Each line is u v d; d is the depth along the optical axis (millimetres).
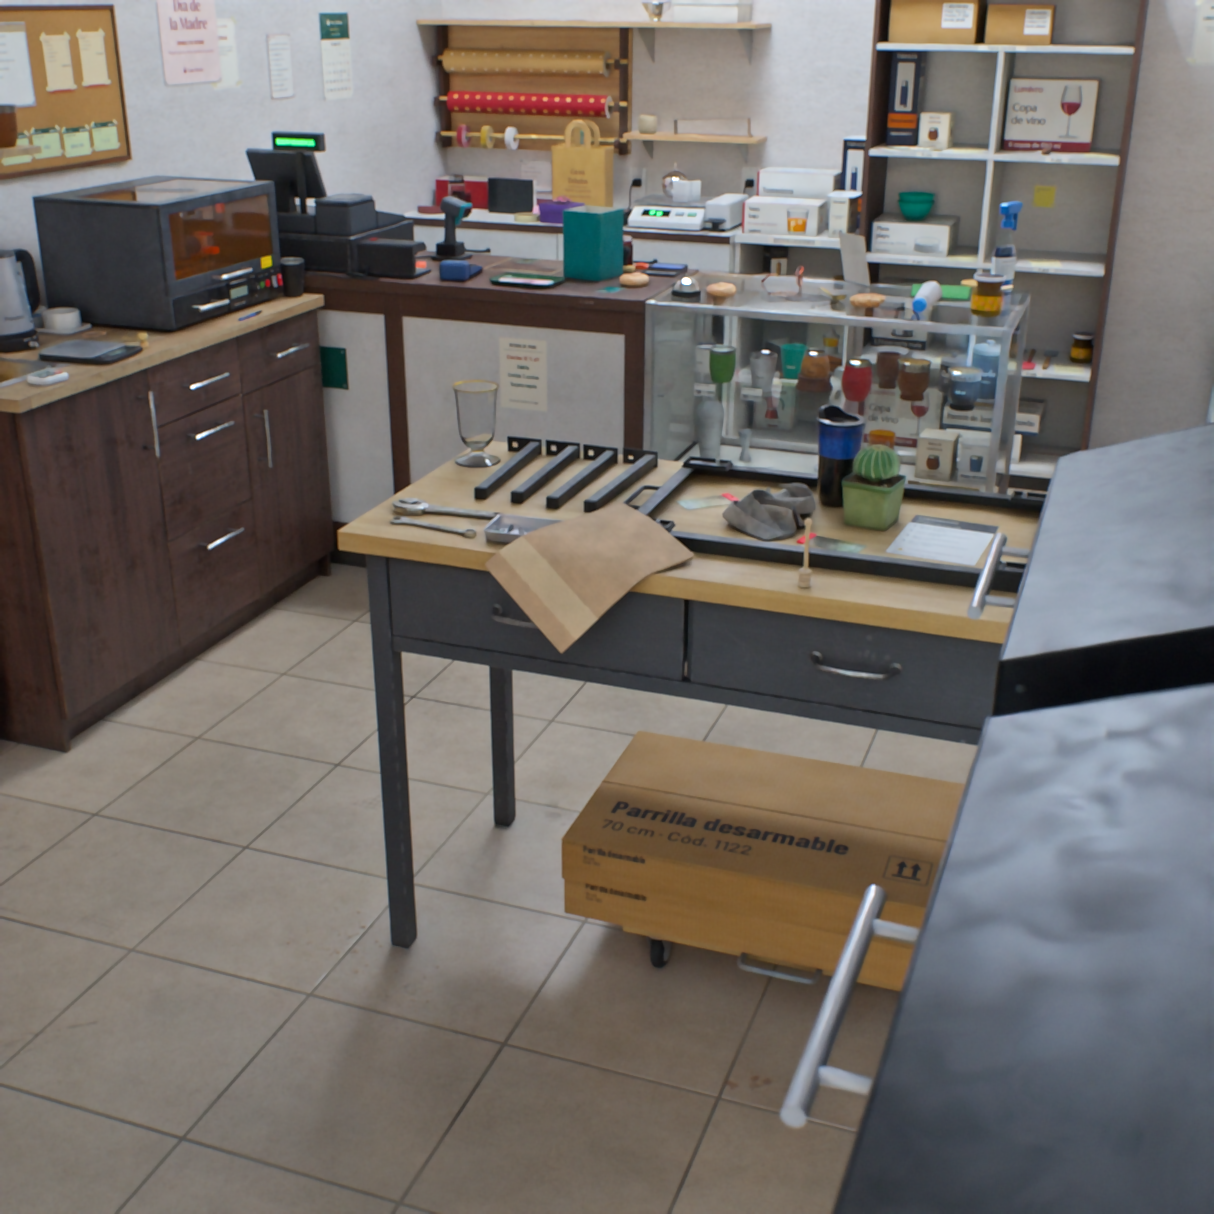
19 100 3916
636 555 2386
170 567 3888
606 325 4168
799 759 2994
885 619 2242
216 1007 2718
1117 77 5306
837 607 2262
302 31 5149
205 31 4634
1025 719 653
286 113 5125
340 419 4595
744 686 2415
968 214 5653
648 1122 2447
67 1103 2483
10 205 3957
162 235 3771
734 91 5797
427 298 4331
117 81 4273
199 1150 2383
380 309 4398
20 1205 2272
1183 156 5334
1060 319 5678
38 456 3355
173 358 3749
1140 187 5421
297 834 3277
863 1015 2707
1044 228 5577
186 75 4575
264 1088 2518
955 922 514
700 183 5976
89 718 3741
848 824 2763
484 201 6121
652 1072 2561
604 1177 2333
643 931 2757
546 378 4300
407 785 2776
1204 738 584
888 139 5437
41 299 4117
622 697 3924
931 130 5327
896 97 5374
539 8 5942
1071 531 880
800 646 2353
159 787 3467
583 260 4346
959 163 5597
